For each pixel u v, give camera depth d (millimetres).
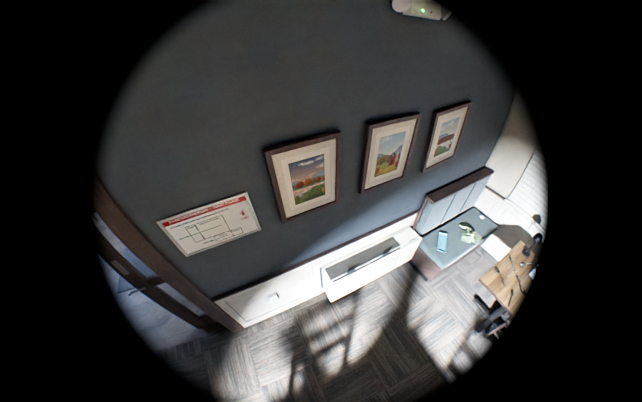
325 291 2194
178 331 1896
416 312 1978
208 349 1782
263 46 663
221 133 787
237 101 742
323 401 1459
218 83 675
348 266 1828
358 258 1895
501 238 2202
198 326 1886
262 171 977
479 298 1998
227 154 851
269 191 1068
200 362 1681
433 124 1276
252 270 1427
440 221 2160
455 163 1789
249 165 928
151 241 925
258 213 1128
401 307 2032
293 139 945
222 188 937
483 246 2465
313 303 2125
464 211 2488
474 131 1612
